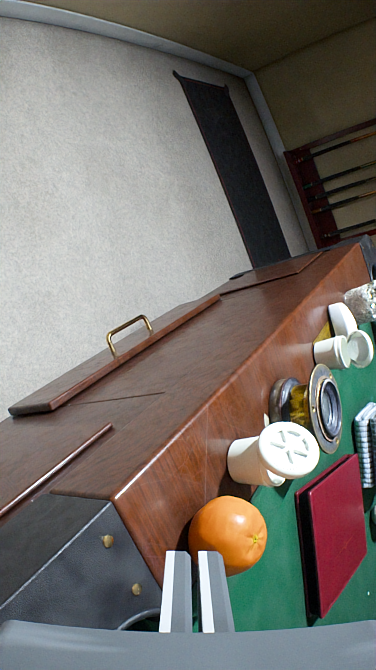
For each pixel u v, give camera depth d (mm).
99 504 267
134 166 1660
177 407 387
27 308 1170
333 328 685
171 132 1928
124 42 1762
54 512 277
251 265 2317
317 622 578
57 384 706
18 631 85
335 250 983
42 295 1218
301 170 2941
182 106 2061
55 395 631
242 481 375
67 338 1265
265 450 346
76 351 1283
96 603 240
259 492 414
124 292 1494
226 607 114
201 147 2130
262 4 1788
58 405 616
